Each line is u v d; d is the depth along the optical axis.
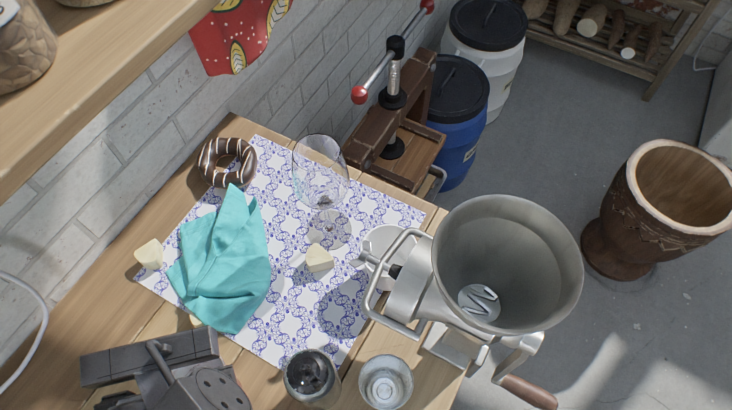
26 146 0.339
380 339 0.687
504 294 0.519
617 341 1.556
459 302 0.531
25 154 0.338
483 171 1.898
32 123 0.350
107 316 0.704
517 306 0.491
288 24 0.962
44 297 0.691
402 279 0.521
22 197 0.589
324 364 0.503
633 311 1.607
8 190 0.338
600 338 1.561
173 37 0.417
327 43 1.148
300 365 0.496
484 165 1.913
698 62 2.216
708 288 1.647
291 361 0.504
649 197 1.579
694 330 1.572
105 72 0.376
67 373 0.662
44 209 0.627
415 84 1.103
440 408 0.640
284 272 0.738
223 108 0.890
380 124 1.043
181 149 0.831
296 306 0.711
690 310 1.607
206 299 0.686
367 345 0.683
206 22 0.675
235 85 0.892
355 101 0.875
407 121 1.265
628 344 1.551
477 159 1.928
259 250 0.736
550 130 2.004
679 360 1.523
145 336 0.689
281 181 0.823
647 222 1.309
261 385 0.655
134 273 0.739
